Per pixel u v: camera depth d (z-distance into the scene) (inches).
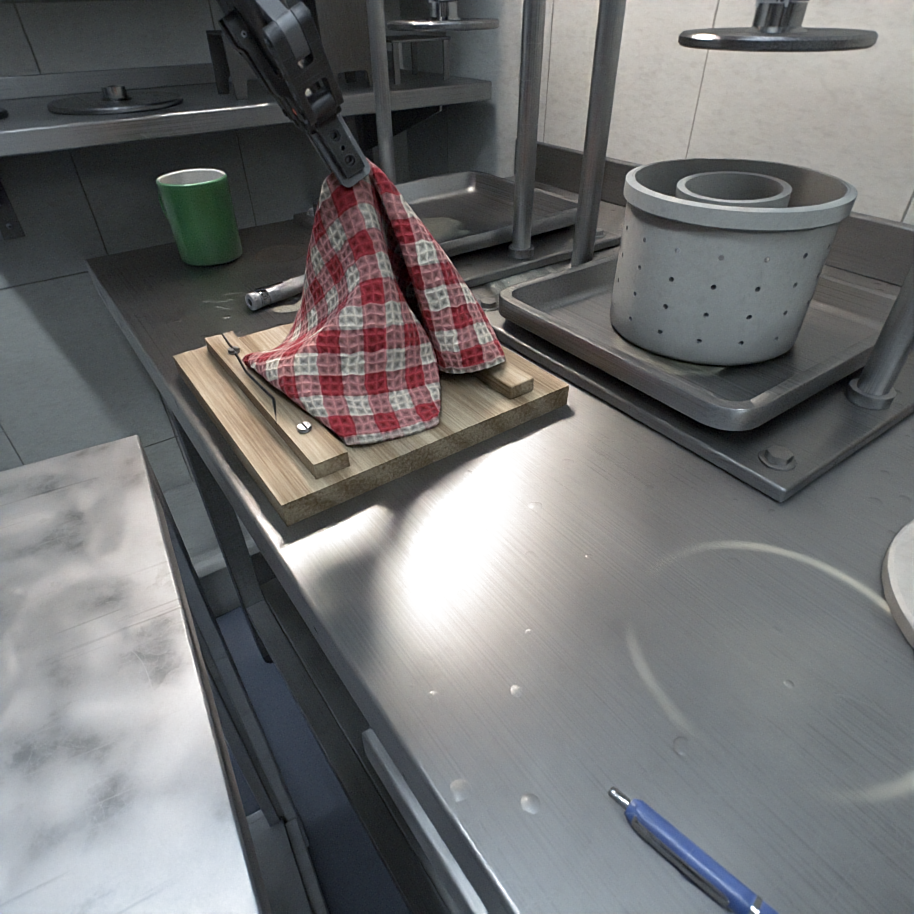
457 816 9.55
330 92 13.55
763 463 15.79
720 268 17.66
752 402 16.12
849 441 16.52
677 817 9.50
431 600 12.97
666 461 16.69
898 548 13.36
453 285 17.31
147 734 11.83
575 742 10.48
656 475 16.22
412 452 16.09
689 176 20.05
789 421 17.32
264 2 11.91
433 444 16.41
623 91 34.36
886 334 16.78
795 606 12.72
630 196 18.89
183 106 33.61
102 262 29.83
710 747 10.38
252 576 43.98
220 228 28.35
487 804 9.69
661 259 18.54
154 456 54.50
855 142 26.20
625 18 32.66
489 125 44.23
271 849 34.08
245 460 16.22
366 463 15.64
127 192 43.19
